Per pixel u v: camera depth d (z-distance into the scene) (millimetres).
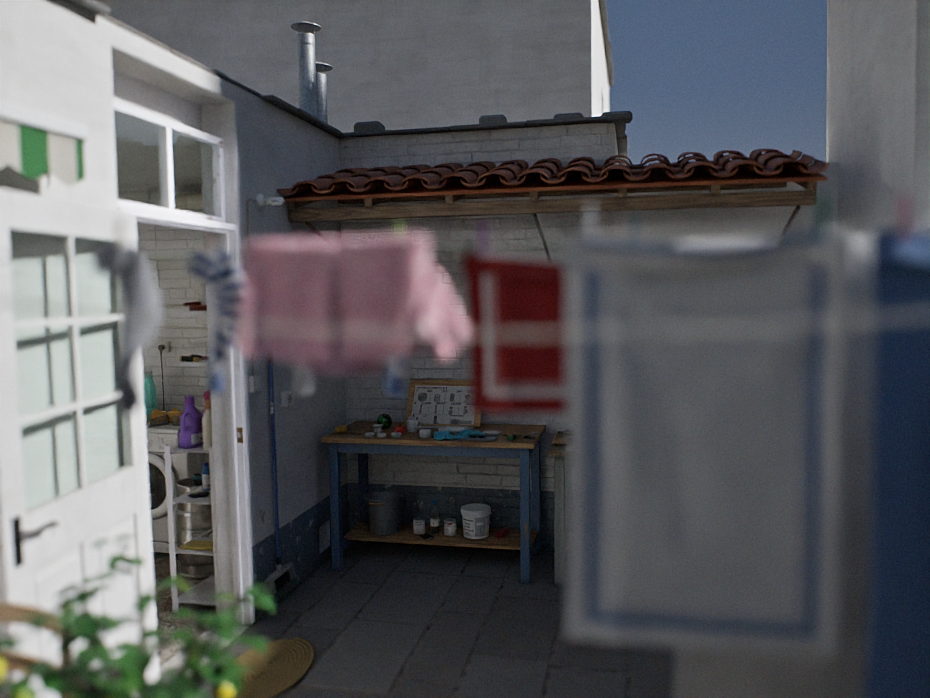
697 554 1282
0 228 2203
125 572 1977
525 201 4153
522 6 8827
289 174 4464
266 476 4193
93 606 2668
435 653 3683
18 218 2285
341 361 1372
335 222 5163
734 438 1255
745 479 1259
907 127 3406
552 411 1611
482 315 1641
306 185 4388
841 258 1175
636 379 1276
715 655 1552
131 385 1489
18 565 2262
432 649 3726
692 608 1290
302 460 4650
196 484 4754
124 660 1576
